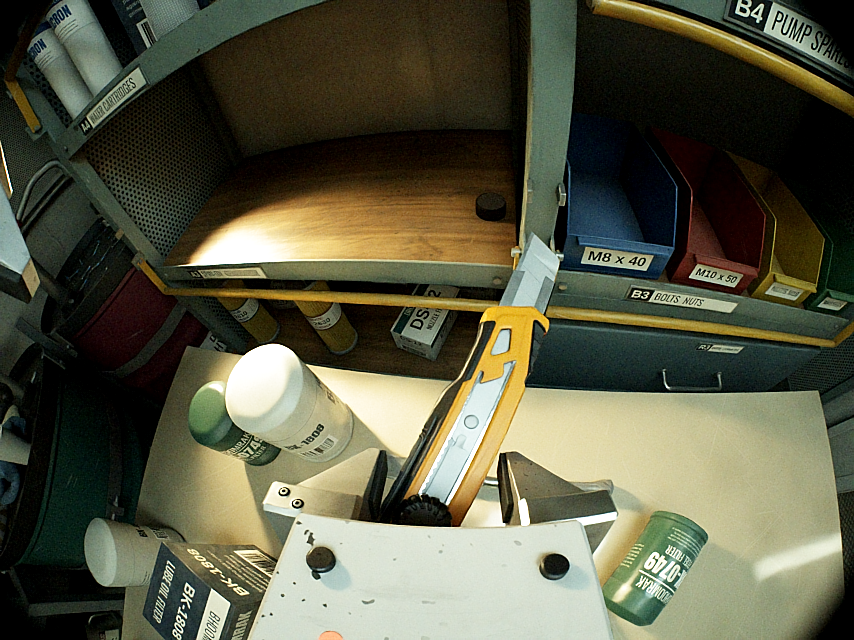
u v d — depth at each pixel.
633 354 0.467
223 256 0.515
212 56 0.471
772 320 0.321
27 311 0.555
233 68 0.510
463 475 0.111
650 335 0.414
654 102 0.438
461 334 0.802
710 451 0.343
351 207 0.517
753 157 0.412
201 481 0.437
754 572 0.211
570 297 0.413
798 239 0.273
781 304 0.291
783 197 0.294
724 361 0.424
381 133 0.660
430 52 0.482
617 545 0.315
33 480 0.259
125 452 0.565
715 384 0.501
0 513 0.205
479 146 0.573
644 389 0.571
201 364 0.563
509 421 0.116
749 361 0.403
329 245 0.475
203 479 0.439
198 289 0.538
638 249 0.318
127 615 0.277
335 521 0.063
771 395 0.348
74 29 0.126
